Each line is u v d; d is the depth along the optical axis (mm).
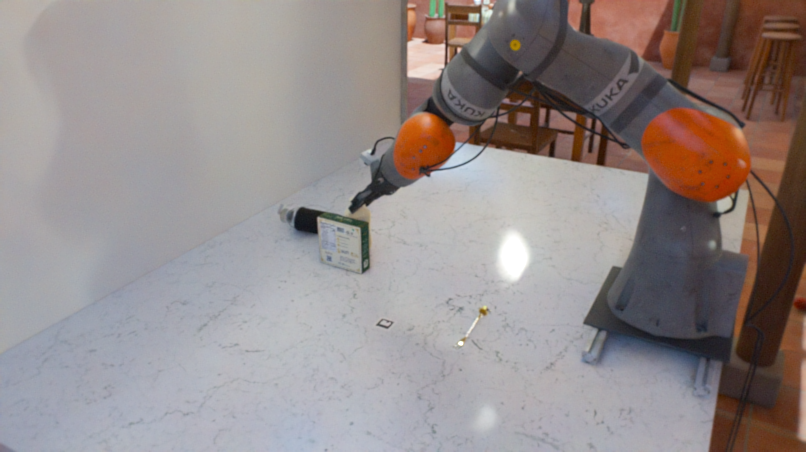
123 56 1435
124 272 1562
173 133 1607
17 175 1278
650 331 1333
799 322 3060
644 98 1177
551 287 1574
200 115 1674
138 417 1158
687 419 1160
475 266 1667
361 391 1225
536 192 2121
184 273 1627
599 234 1840
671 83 1257
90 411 1172
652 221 1326
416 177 1512
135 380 1251
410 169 1481
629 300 1366
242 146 1840
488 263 1682
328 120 2193
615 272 1568
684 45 5024
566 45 1136
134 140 1508
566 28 1141
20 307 1342
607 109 1207
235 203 1864
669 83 1200
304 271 1640
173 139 1611
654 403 1198
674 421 1155
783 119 6068
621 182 2206
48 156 1328
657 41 8530
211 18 1638
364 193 1596
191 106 1640
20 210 1299
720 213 1299
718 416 2474
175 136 1614
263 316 1454
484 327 1419
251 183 1908
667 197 1324
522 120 6101
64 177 1369
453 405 1191
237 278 1606
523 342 1369
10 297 1318
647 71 1189
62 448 1090
